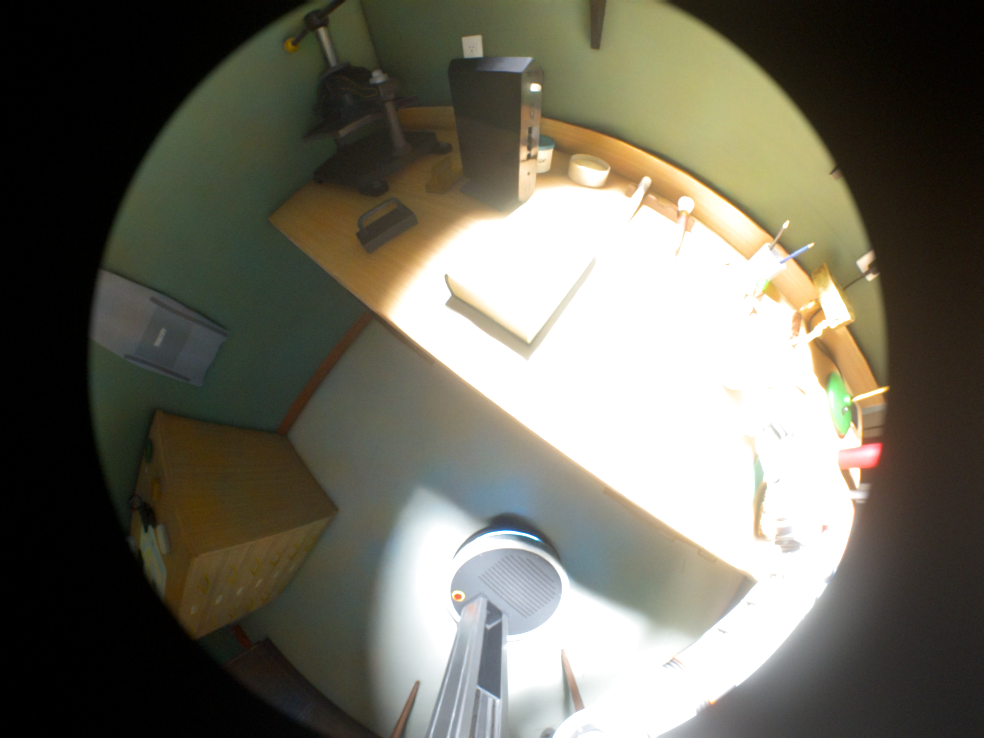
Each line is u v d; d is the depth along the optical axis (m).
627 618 0.721
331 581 0.875
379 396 1.235
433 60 0.371
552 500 1.009
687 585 0.727
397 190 0.463
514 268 0.285
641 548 0.868
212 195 0.322
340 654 0.667
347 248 0.405
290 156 0.469
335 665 0.620
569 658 0.662
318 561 0.918
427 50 0.338
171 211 0.225
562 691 0.556
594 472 0.250
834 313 0.143
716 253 0.337
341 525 1.001
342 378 1.286
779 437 0.171
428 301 0.341
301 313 0.933
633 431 0.258
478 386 0.294
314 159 0.551
